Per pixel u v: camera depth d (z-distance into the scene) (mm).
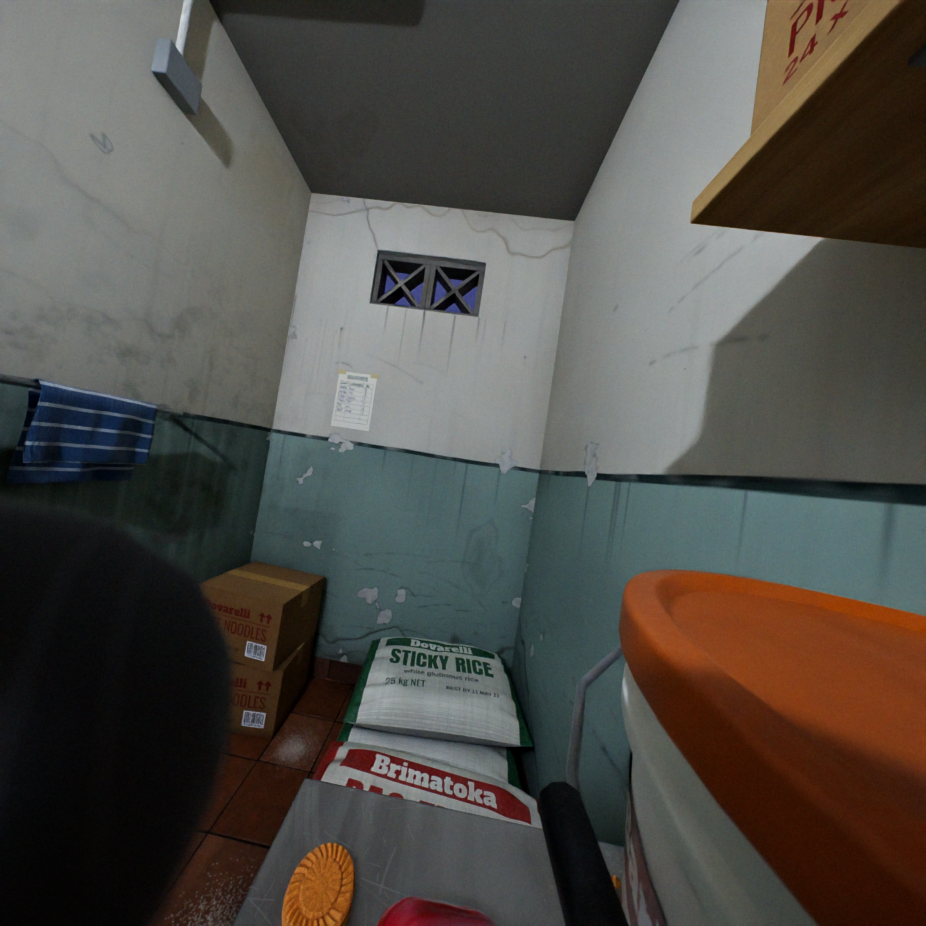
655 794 81
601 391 894
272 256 1337
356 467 1487
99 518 826
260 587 1219
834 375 326
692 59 680
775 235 418
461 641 1432
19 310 628
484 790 708
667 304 638
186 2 837
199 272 1008
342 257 1528
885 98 167
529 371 1461
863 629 140
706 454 480
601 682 673
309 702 1309
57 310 684
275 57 1022
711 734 62
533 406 1454
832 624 141
